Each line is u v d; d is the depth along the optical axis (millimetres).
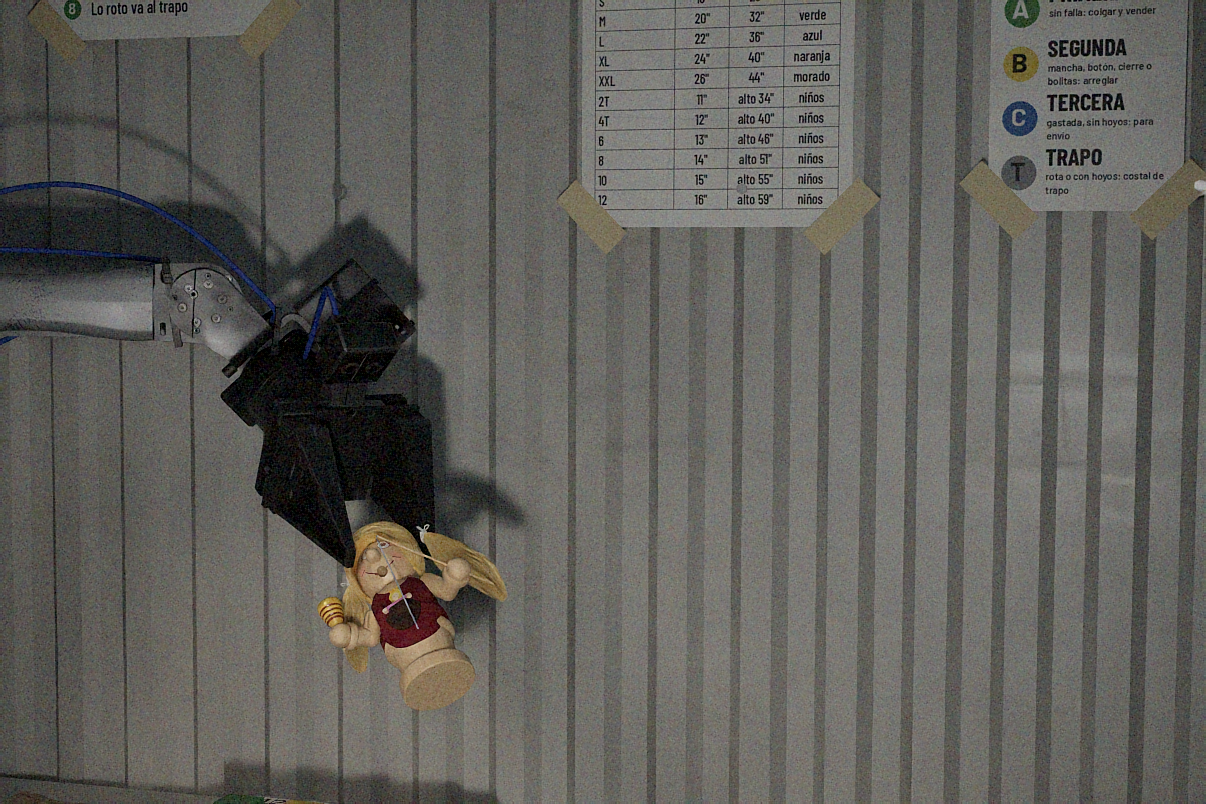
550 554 1565
